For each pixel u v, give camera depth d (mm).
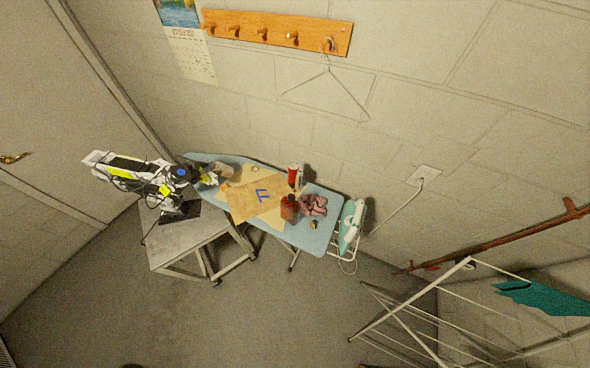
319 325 1184
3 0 640
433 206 790
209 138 1257
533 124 419
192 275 934
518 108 415
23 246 1034
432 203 780
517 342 708
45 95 930
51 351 942
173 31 705
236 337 1114
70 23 896
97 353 980
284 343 1109
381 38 445
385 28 426
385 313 1245
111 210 1550
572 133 388
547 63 333
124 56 982
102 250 1408
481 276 1017
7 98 786
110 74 1190
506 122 446
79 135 1160
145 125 1565
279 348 1091
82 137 1180
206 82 850
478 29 352
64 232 1253
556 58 320
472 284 1078
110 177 578
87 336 1028
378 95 554
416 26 397
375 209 1004
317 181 1055
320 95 643
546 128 410
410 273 1437
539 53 329
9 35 707
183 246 731
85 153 1230
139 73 1044
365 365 1050
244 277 1361
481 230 761
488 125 472
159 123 1458
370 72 518
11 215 942
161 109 1260
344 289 1341
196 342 1079
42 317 1051
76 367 917
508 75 380
